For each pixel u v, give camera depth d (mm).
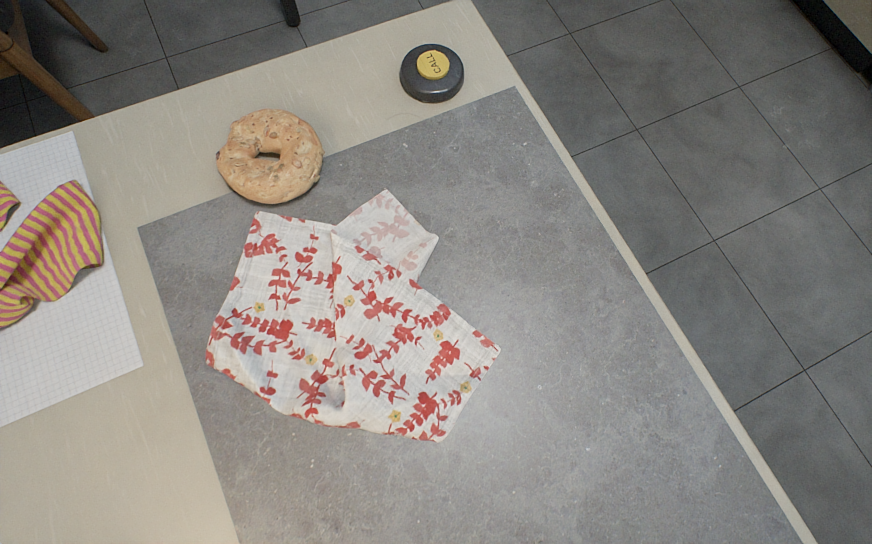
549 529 322
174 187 389
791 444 1072
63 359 342
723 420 351
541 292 375
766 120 1353
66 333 348
